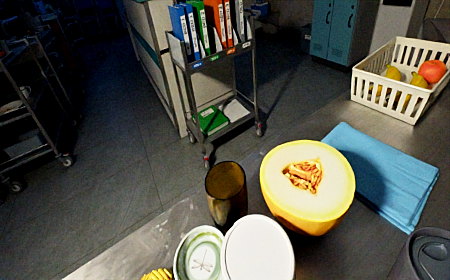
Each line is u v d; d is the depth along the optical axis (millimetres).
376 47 2248
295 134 551
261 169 360
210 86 2115
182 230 401
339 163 344
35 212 1722
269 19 3779
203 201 442
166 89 1878
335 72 2675
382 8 2092
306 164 356
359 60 2661
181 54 1418
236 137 2031
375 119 546
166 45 1744
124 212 1586
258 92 2602
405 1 1934
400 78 610
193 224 407
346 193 303
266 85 2703
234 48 1530
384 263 312
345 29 2409
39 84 2273
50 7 3678
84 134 2505
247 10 1683
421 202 366
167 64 1805
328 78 2591
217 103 2237
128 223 1510
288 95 2445
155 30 1658
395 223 350
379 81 535
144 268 360
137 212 1568
